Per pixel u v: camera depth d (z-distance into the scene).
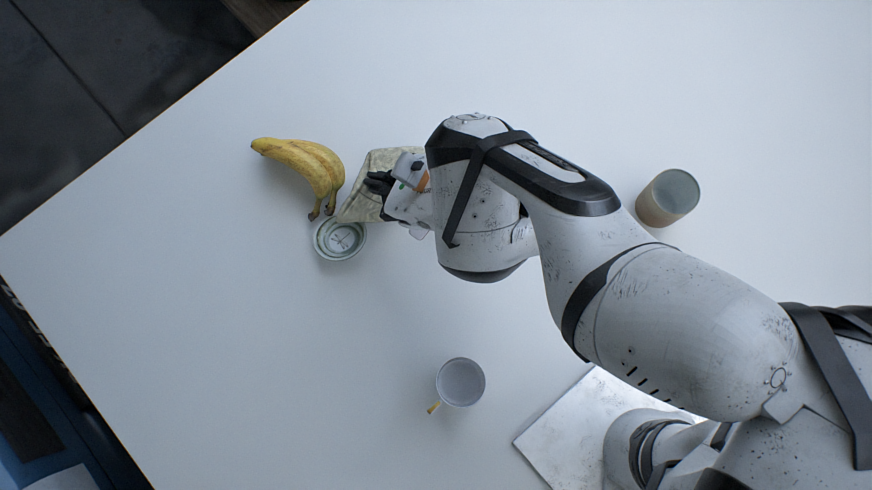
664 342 0.435
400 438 1.087
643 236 0.518
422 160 0.908
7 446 1.162
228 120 1.217
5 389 1.244
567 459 1.063
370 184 0.970
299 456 1.085
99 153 2.067
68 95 2.113
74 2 2.185
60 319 1.143
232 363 1.120
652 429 0.937
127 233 1.174
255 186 1.188
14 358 1.341
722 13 1.240
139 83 2.116
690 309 0.430
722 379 0.411
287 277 1.150
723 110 1.198
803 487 0.397
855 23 1.230
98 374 1.121
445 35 1.244
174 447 1.092
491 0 1.258
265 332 1.130
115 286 1.154
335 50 1.242
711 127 1.192
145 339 1.132
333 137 1.205
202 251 1.164
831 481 0.393
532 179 0.565
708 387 0.416
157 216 1.180
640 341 0.450
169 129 1.215
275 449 1.088
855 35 1.224
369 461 1.080
